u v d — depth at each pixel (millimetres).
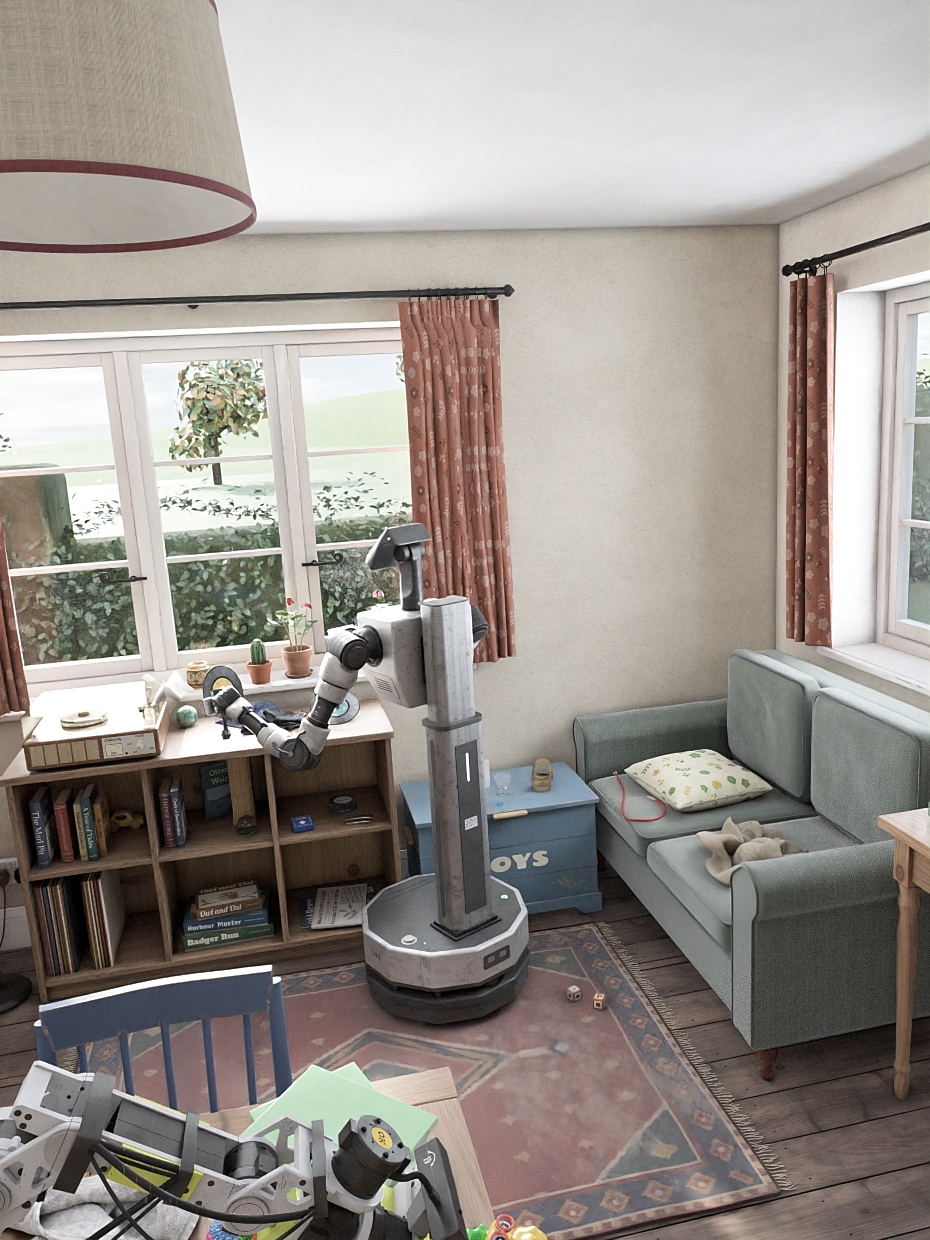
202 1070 2690
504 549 3472
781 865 2380
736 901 2451
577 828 3368
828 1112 2399
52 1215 1252
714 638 3800
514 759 3714
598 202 2982
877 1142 2293
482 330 3318
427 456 3354
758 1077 2540
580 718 3626
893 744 2633
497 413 3373
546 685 3684
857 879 2378
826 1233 2052
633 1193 2179
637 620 3714
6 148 806
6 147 806
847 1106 2416
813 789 3058
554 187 2753
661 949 3169
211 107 917
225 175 930
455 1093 1467
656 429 3583
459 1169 1317
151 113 855
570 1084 2545
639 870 3185
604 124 2181
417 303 3240
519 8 1537
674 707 3693
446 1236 938
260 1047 2775
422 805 3368
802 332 3280
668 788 3228
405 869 3682
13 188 1117
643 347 3512
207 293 3160
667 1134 2350
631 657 3738
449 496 3400
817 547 3360
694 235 3474
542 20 1589
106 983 3116
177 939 3269
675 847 2953
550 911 3454
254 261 3173
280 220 2969
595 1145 2328
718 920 2557
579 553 3611
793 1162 2248
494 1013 2870
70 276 3064
